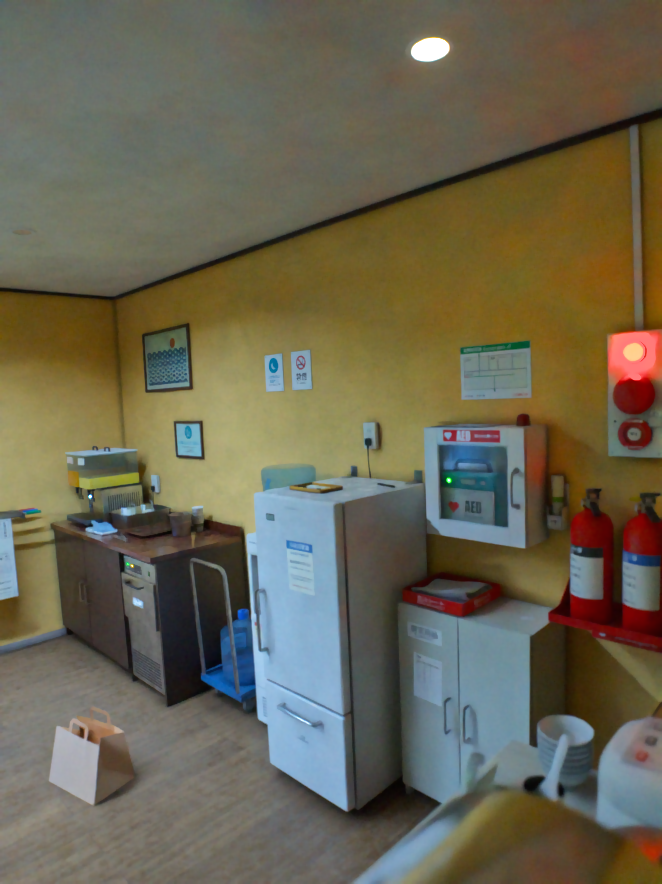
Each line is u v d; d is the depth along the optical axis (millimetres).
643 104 1685
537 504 2047
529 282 2088
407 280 2470
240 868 1993
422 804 2286
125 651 3428
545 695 1987
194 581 3135
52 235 2746
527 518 1995
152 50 1335
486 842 549
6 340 3878
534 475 2023
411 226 2430
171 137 1799
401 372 2538
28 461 4002
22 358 3955
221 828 2196
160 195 2305
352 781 2197
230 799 2364
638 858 524
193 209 2498
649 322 1816
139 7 1179
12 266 3283
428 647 2186
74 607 3966
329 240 2771
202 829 2193
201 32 1279
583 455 2006
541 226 2036
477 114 1735
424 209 2376
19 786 2471
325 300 2825
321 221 2763
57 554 4107
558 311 2023
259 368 3234
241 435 3408
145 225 2683
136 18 1214
